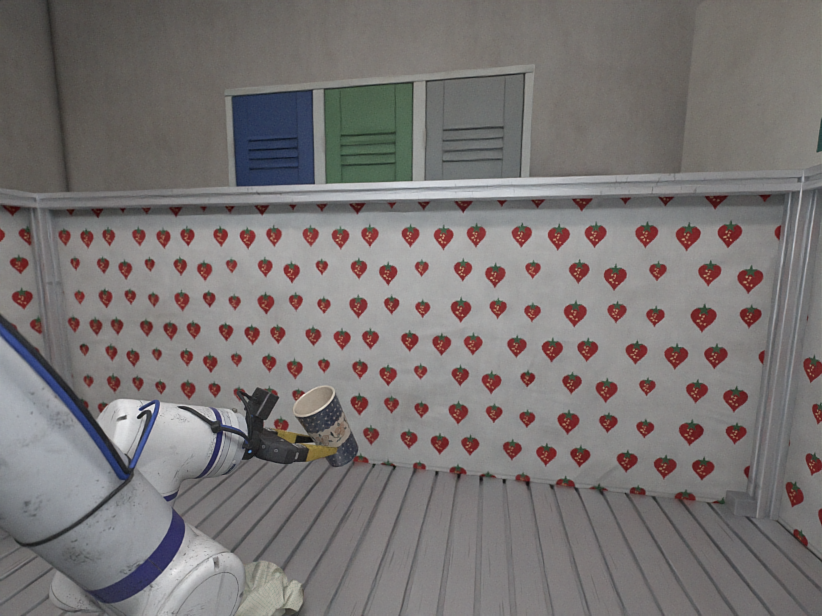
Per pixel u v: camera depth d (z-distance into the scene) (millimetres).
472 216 867
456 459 947
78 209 1074
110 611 380
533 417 897
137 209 1036
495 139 1036
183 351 1065
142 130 1789
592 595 606
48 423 287
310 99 1117
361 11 1539
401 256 910
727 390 809
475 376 912
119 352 1108
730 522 780
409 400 952
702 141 1081
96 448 320
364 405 978
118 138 1818
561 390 877
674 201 785
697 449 836
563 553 693
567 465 895
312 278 962
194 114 1730
